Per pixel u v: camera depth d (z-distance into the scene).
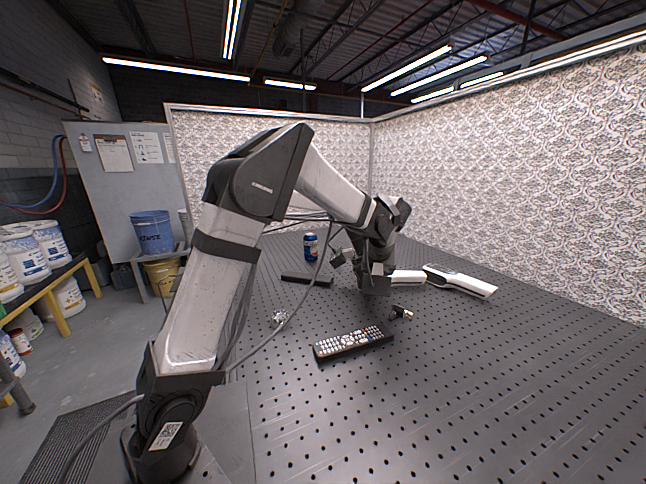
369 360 0.486
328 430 0.359
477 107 0.860
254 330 0.579
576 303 0.673
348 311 0.650
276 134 0.252
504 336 0.548
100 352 1.593
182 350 0.246
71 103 2.991
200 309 0.251
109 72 4.751
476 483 0.297
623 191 0.570
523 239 0.782
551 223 0.707
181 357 0.245
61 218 2.586
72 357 1.554
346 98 7.033
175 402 0.243
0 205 1.888
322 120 1.322
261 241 1.264
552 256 0.716
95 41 4.060
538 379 0.438
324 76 6.329
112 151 2.093
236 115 1.151
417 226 1.223
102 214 2.200
